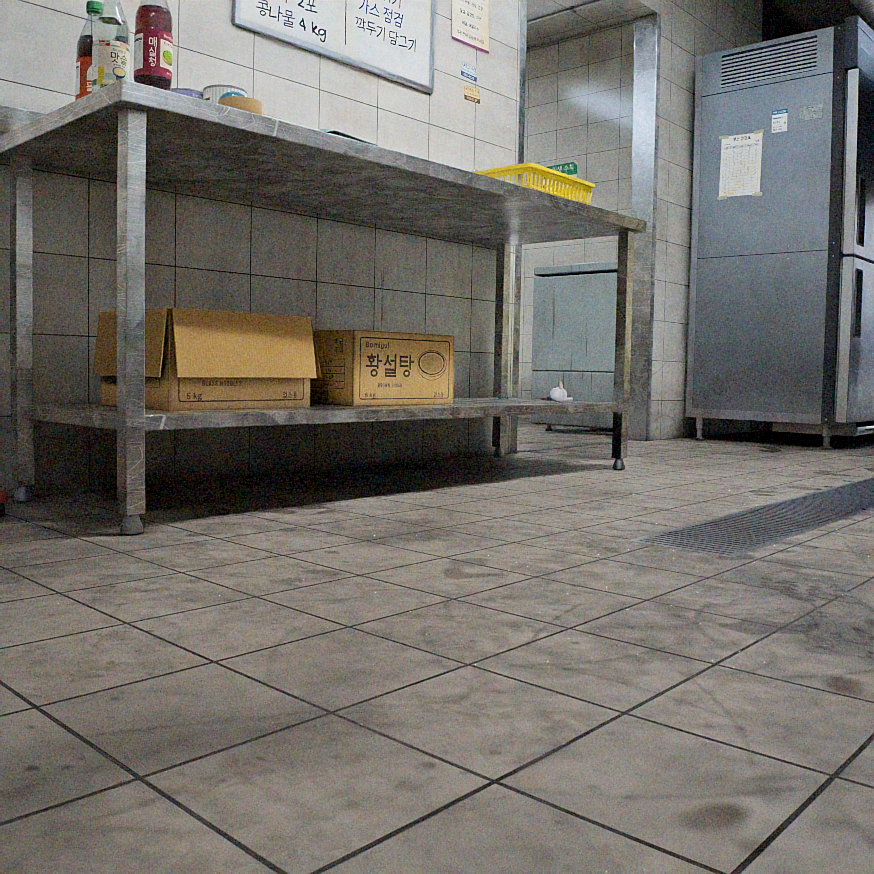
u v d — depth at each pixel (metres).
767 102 4.094
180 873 0.553
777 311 4.112
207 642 1.033
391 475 2.723
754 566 1.505
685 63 4.415
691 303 4.410
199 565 1.435
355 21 2.783
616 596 1.289
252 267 2.571
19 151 1.944
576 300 4.721
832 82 3.884
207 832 0.605
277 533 1.730
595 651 1.030
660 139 4.268
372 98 2.871
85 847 0.578
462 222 2.838
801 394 4.051
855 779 0.699
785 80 4.029
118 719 0.797
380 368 2.350
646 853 0.589
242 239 2.539
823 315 3.966
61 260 2.150
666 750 0.756
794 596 1.300
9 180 2.042
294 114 2.644
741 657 1.012
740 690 0.904
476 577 1.394
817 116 3.938
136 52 1.681
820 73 3.918
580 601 1.257
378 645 1.039
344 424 2.875
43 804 0.634
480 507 2.116
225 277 2.505
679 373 4.552
